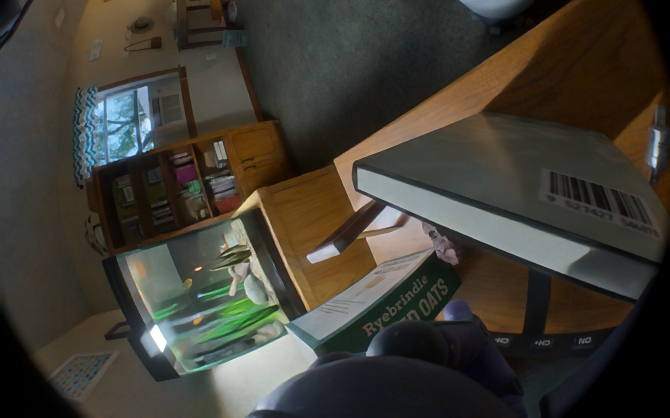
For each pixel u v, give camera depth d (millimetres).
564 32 89
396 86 890
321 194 551
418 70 778
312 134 1574
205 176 1704
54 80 1058
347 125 1233
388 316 192
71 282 803
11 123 431
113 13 1740
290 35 1468
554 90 116
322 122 1431
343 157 409
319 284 468
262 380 337
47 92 945
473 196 50
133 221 1367
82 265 1001
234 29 2223
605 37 53
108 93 1616
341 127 1283
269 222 459
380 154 91
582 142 71
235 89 2304
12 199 390
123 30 1789
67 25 1119
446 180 61
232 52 2439
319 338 173
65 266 816
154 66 1914
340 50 1105
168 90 1849
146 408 159
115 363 321
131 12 1889
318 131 1499
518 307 164
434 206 60
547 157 63
